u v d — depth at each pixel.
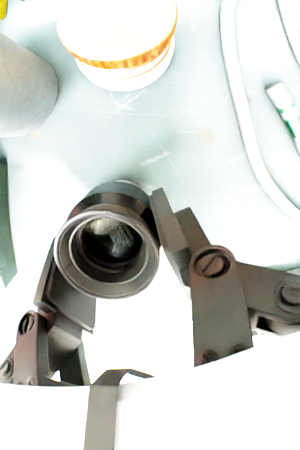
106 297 0.076
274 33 0.074
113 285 0.079
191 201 0.126
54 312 0.062
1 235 0.116
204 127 0.106
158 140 0.109
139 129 0.106
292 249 0.148
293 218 0.129
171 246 0.054
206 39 0.081
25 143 0.104
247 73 0.090
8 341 0.202
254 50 0.082
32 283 0.153
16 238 0.133
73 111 0.099
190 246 0.062
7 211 0.120
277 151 0.112
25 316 0.059
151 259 0.072
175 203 0.127
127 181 0.116
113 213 0.060
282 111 0.093
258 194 0.126
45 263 0.073
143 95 0.097
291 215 0.126
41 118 0.091
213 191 0.124
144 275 0.075
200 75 0.092
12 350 0.054
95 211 0.059
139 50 0.053
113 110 0.100
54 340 0.058
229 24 0.069
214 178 0.120
